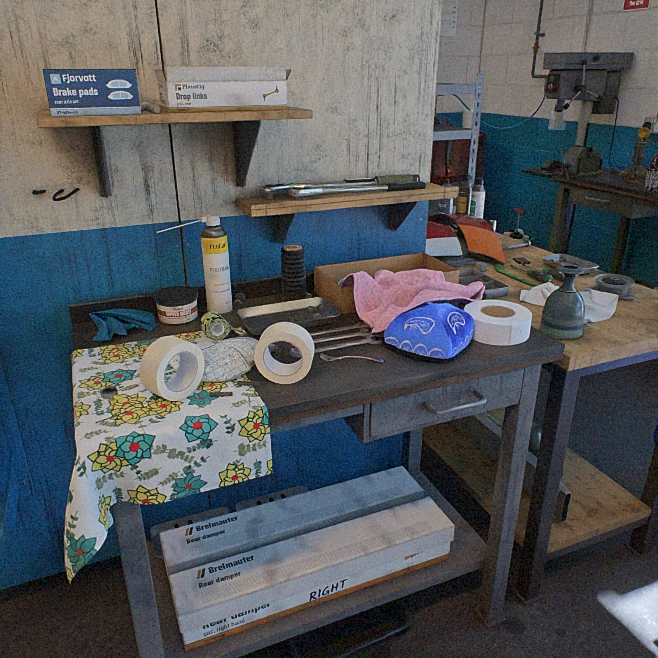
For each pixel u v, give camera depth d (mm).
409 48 1596
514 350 1332
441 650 1646
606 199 3279
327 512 1686
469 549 1721
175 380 1163
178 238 1544
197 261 1587
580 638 1680
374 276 1532
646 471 2370
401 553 1592
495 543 1616
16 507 1533
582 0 4033
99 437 1020
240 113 1256
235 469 1121
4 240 1388
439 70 4979
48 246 1430
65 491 1687
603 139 4052
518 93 4731
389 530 1619
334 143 1613
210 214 1461
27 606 1790
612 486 1978
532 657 1627
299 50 1487
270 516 1672
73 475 990
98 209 1442
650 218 3817
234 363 1211
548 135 4507
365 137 1642
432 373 1236
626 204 3165
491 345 1357
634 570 1906
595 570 1906
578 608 1773
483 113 5164
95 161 1400
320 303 1560
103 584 1863
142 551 1155
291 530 1623
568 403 1520
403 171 1727
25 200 1374
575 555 1964
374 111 1624
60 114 1151
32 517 1677
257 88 1275
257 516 1673
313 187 1536
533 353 1331
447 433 2267
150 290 1566
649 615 1750
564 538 1760
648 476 1872
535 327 1574
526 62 4597
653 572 1898
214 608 1402
